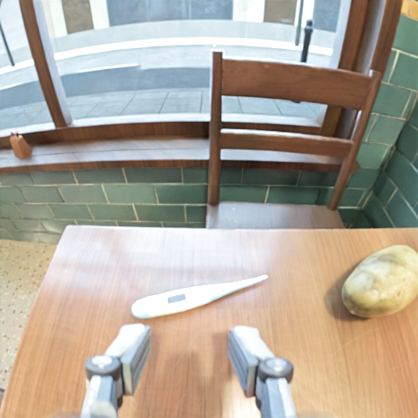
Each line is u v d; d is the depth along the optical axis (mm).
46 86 645
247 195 867
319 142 546
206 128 770
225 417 132
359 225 909
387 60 486
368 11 453
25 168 707
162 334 176
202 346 169
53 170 717
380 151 700
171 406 137
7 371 675
